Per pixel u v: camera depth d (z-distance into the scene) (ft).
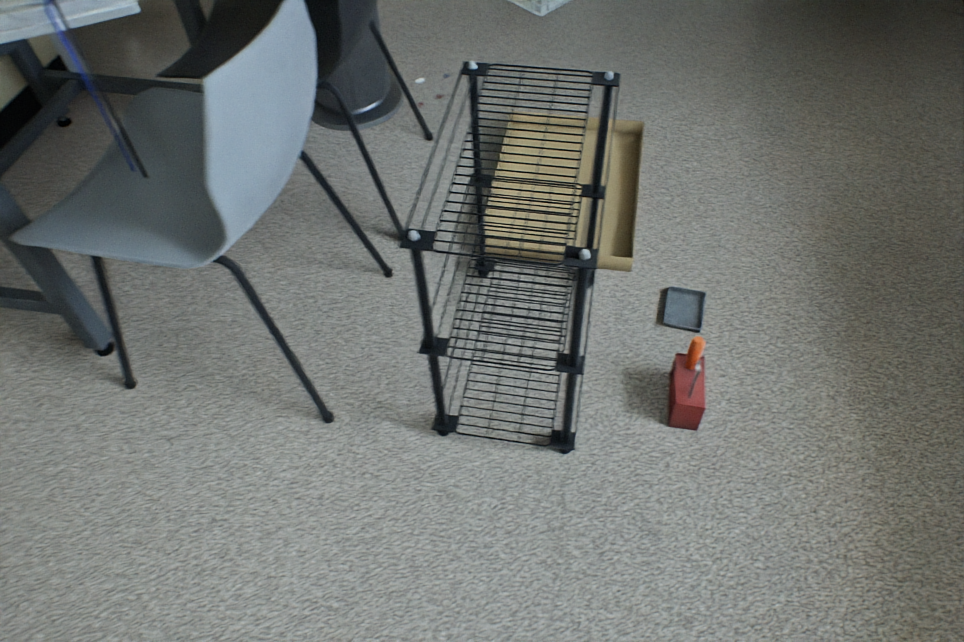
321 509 4.732
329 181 6.796
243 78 3.448
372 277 6.015
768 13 8.494
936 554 4.471
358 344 5.575
